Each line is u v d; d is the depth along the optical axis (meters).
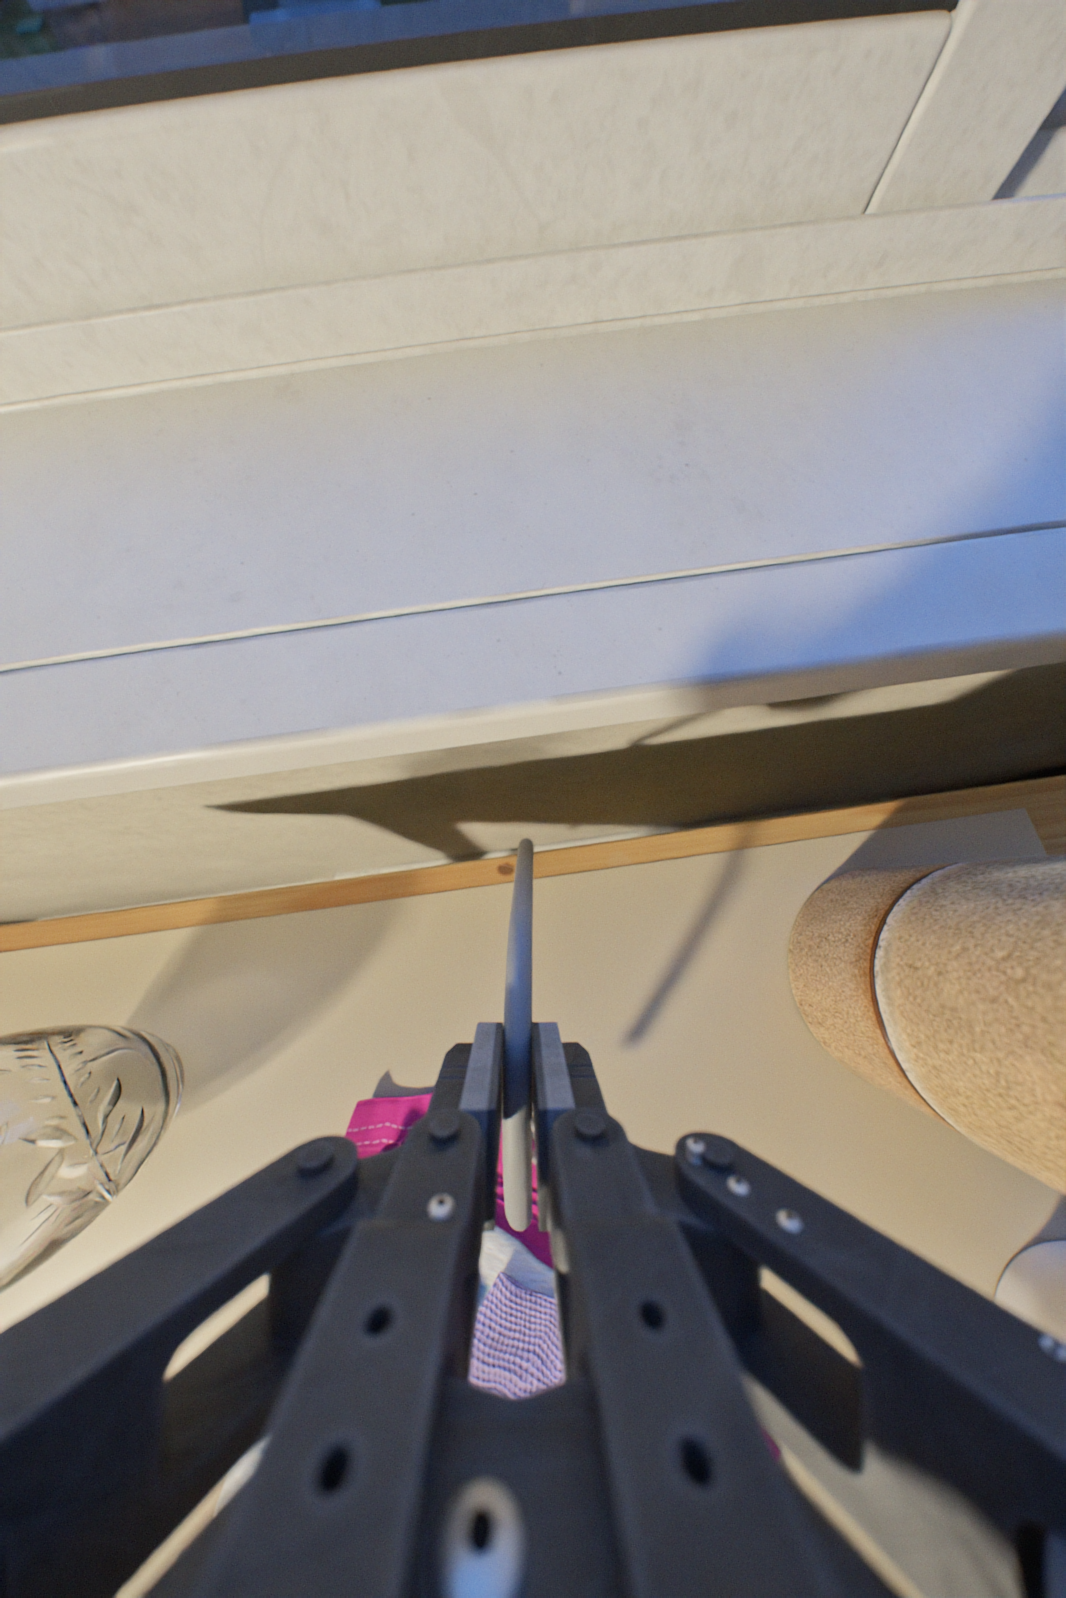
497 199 0.122
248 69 0.100
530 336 0.149
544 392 0.142
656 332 0.148
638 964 0.186
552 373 0.144
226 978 0.189
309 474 0.135
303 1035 0.182
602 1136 0.065
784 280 0.143
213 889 0.785
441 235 0.127
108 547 0.130
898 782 0.652
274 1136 0.172
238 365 0.145
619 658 0.115
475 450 0.136
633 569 0.122
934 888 0.135
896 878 0.157
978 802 0.201
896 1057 0.130
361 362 0.149
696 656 0.114
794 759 0.386
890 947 0.134
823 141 0.119
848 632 0.115
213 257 0.125
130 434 0.143
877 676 0.121
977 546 0.121
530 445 0.136
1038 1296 0.143
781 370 0.142
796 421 0.136
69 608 0.124
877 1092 0.170
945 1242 0.157
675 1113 0.171
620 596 0.120
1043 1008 0.091
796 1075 0.173
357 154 0.111
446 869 0.200
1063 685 0.280
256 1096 0.177
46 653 0.121
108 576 0.127
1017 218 0.135
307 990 0.187
